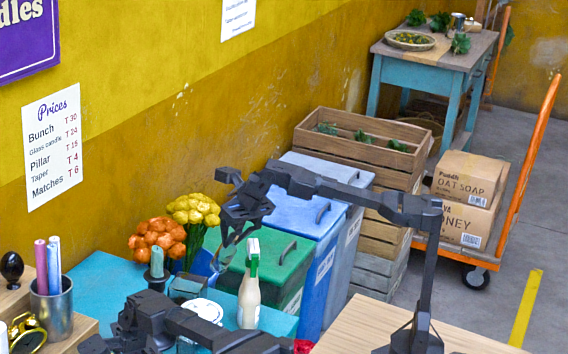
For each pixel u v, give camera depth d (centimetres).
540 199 445.0
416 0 472.1
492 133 528.6
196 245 225.9
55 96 180.1
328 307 312.3
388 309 207.0
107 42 193.5
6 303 164.0
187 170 251.4
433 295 348.5
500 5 502.1
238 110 275.7
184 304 183.1
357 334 196.2
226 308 194.6
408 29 439.1
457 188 339.6
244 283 183.9
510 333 328.4
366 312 204.9
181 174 248.3
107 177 209.2
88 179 201.3
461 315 336.8
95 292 195.6
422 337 174.0
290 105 321.7
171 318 134.8
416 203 165.8
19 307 166.6
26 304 168.6
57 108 181.9
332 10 338.7
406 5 453.2
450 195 342.2
